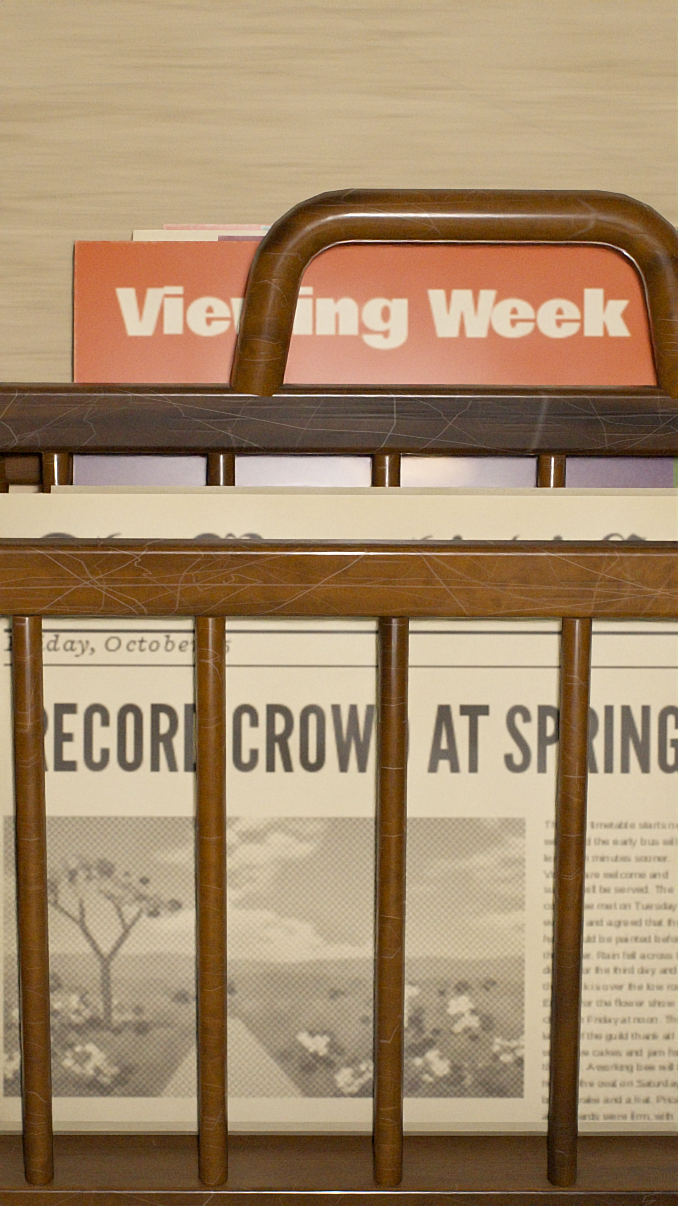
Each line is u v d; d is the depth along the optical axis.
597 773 0.891
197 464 0.982
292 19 1.022
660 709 0.891
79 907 0.890
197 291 0.983
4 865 0.890
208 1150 0.862
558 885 0.845
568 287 0.985
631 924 0.893
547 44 1.022
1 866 0.890
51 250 1.044
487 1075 0.893
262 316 0.897
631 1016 0.893
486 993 0.893
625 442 0.910
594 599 0.820
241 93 1.029
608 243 0.898
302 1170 0.876
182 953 0.891
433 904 0.892
